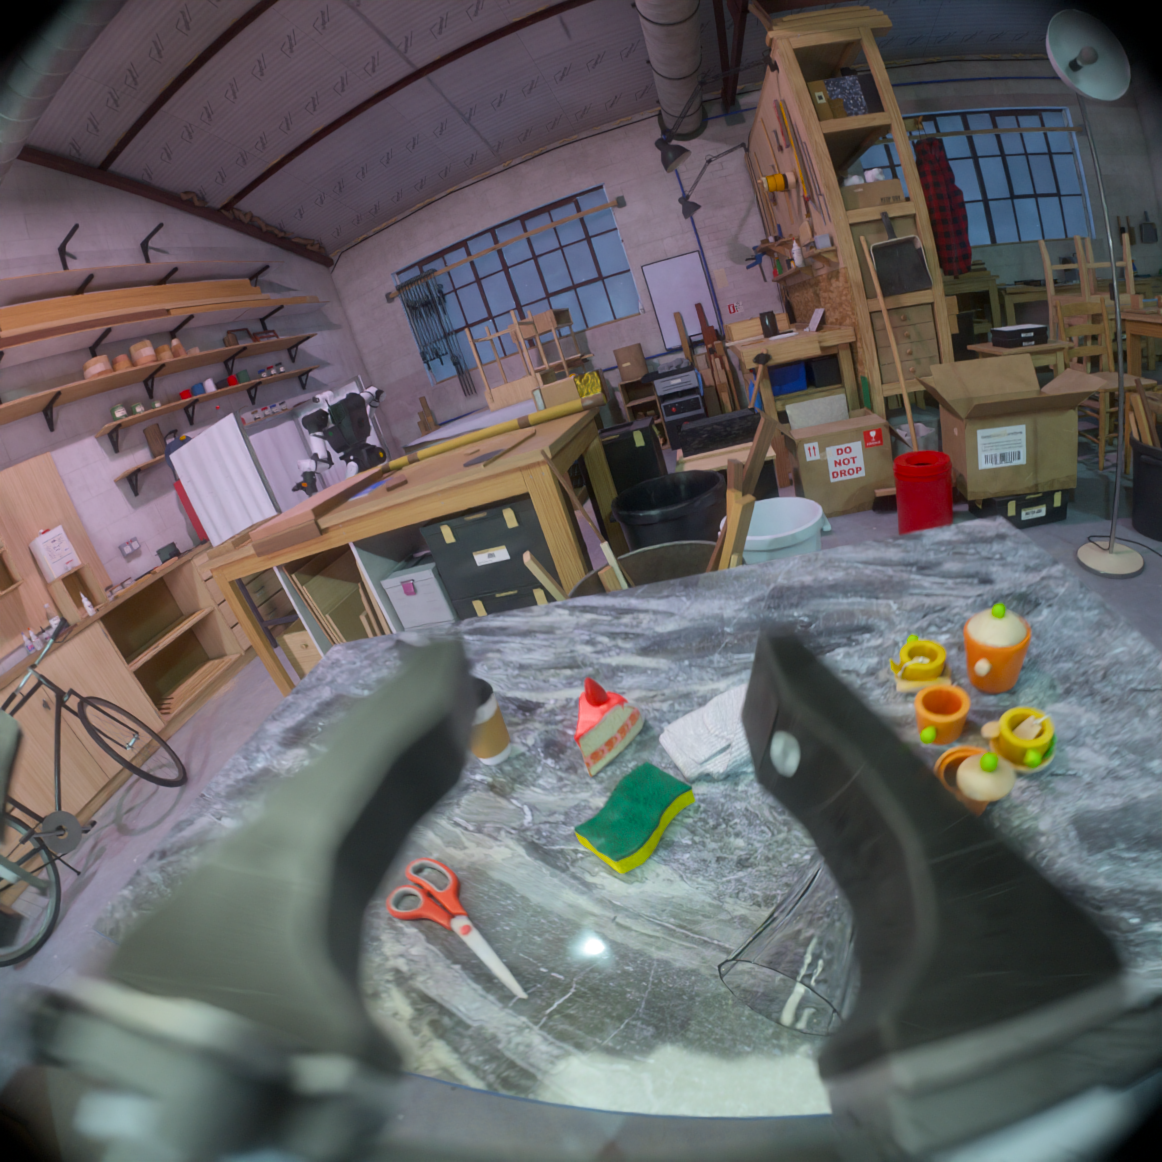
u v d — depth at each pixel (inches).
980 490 73.91
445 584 76.61
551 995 14.05
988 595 23.54
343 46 95.19
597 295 197.74
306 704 37.71
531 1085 11.44
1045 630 19.69
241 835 2.57
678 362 175.07
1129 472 73.42
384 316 215.79
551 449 59.58
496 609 76.61
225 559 79.98
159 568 111.95
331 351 207.78
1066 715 15.51
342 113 122.24
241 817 2.68
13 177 72.82
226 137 112.46
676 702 25.43
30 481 90.00
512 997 14.27
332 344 208.68
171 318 121.44
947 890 2.14
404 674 3.78
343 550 95.74
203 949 1.97
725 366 190.82
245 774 31.06
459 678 3.96
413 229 193.63
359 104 120.04
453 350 215.92
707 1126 24.73
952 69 113.43
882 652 23.21
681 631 30.97
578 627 35.42
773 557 61.28
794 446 99.11
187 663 130.09
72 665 85.30
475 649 37.25
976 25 91.92
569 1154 25.05
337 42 93.01
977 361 77.64
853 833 2.97
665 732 23.08
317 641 87.93
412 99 125.55
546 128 156.32
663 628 31.91
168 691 117.28
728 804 18.95
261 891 2.30
